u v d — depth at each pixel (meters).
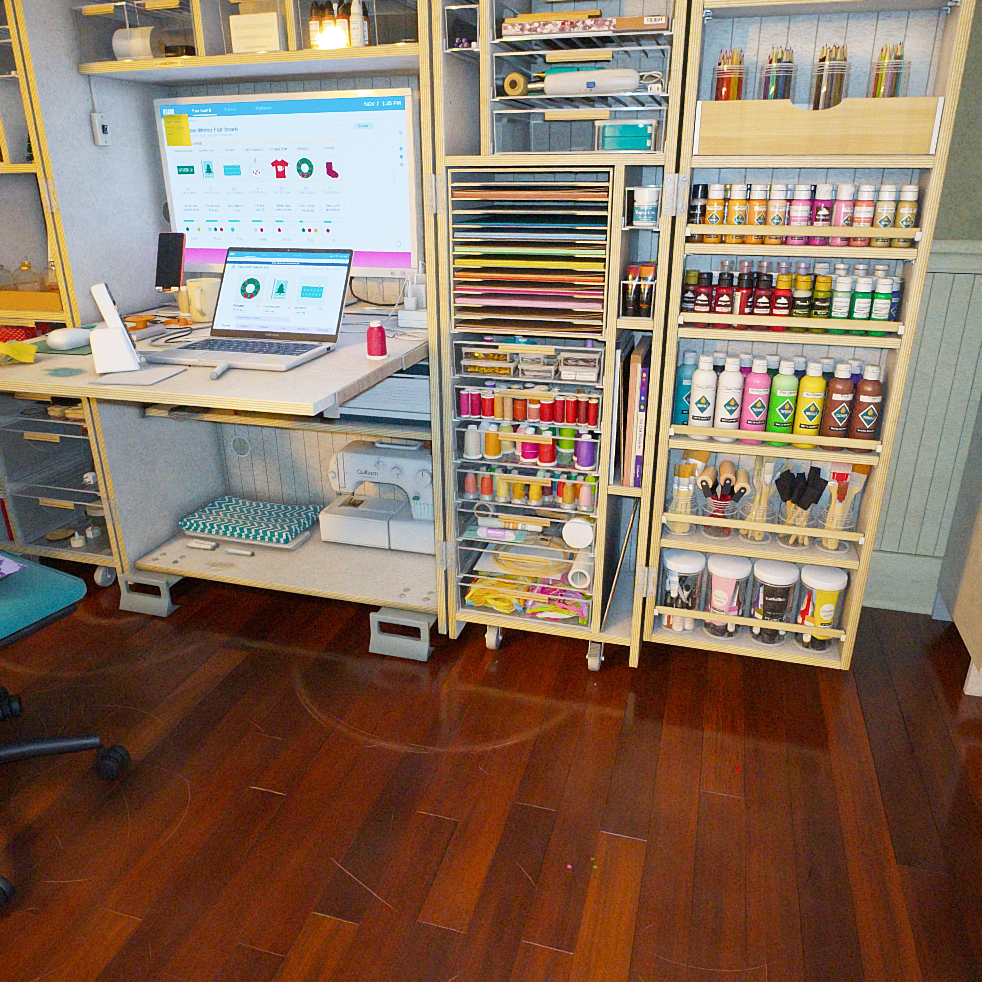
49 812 1.434
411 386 1.902
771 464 1.582
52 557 2.202
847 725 1.654
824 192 1.358
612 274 1.497
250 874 1.307
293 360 1.449
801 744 1.600
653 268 1.503
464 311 1.620
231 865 1.324
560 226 1.517
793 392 1.497
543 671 1.844
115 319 1.391
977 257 1.757
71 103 1.786
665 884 1.285
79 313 1.876
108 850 1.353
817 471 1.605
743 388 1.561
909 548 2.047
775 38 1.375
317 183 1.947
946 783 1.492
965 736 1.617
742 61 1.361
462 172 1.584
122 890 1.276
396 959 1.163
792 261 1.498
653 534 1.665
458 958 1.165
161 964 1.155
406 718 1.686
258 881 1.294
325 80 1.974
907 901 1.248
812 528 1.569
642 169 1.703
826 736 1.623
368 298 2.154
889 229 1.340
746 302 1.458
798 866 1.316
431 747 1.600
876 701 1.729
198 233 2.089
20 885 1.284
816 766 1.540
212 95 2.070
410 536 2.165
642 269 1.509
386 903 1.254
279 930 1.209
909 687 1.774
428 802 1.459
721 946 1.179
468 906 1.249
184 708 1.719
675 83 1.350
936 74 1.325
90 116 1.844
